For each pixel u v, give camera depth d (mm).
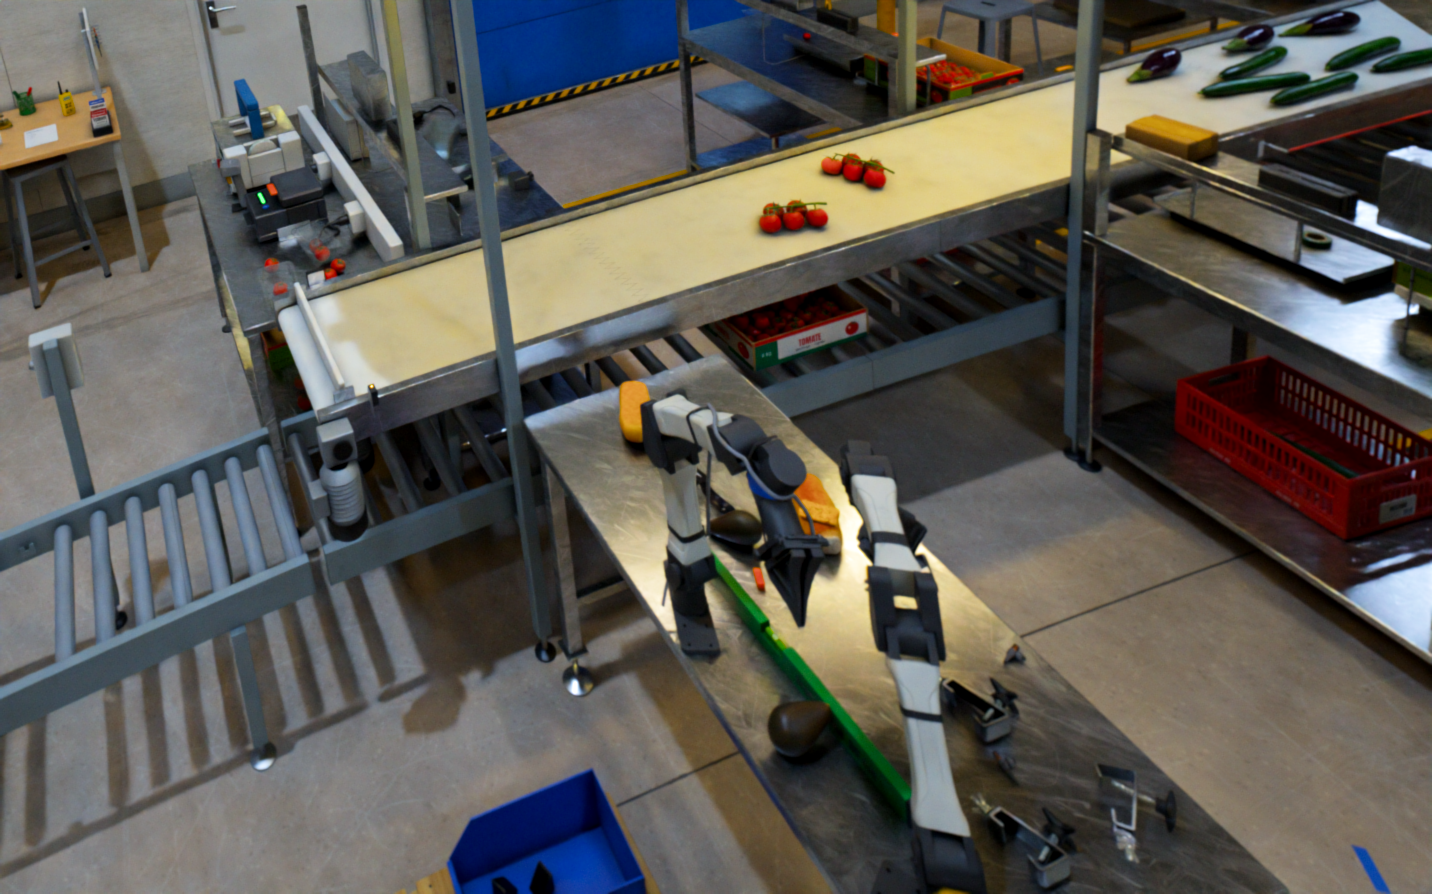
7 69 5430
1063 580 3063
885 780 1820
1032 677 1992
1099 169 3081
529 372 2803
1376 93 3455
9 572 3593
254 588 2738
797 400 3129
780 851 2529
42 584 3522
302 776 2818
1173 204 3192
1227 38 3990
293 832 2701
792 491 1734
